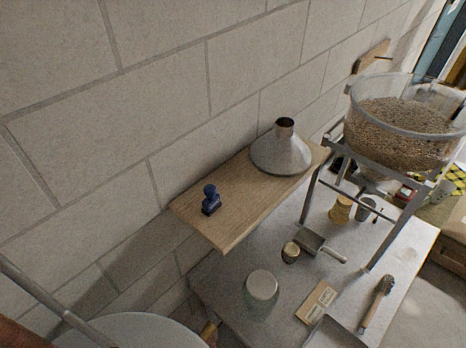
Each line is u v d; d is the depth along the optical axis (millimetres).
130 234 736
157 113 604
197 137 739
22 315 610
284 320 1059
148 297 970
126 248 753
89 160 540
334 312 1073
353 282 1151
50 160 485
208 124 745
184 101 643
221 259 1220
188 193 801
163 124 632
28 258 550
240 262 1224
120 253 745
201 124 725
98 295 765
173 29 531
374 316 1060
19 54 382
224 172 855
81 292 709
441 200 1384
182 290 1143
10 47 372
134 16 467
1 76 380
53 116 453
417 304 1953
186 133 701
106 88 494
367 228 1325
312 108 1181
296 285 1149
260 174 846
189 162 766
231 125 822
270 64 811
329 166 1611
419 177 1514
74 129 489
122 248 741
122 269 785
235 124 834
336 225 1341
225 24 617
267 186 812
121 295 845
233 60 692
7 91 393
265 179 831
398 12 1354
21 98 409
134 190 668
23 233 516
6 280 539
